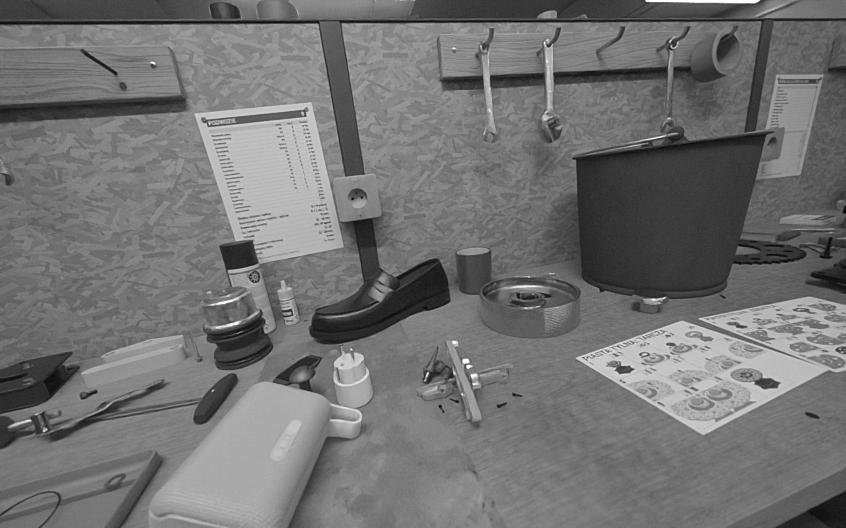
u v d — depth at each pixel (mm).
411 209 716
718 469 254
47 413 404
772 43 875
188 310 644
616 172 542
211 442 244
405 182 698
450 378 394
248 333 502
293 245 666
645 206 526
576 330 492
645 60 761
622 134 816
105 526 251
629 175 527
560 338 475
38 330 584
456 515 242
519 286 626
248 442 250
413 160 691
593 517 230
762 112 925
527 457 285
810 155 1022
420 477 277
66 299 584
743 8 3377
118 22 513
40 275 566
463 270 683
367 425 346
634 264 567
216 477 219
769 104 924
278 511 215
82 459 350
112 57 507
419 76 654
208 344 608
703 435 285
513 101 719
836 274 519
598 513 233
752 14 3319
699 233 510
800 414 294
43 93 496
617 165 538
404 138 675
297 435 268
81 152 540
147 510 280
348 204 625
